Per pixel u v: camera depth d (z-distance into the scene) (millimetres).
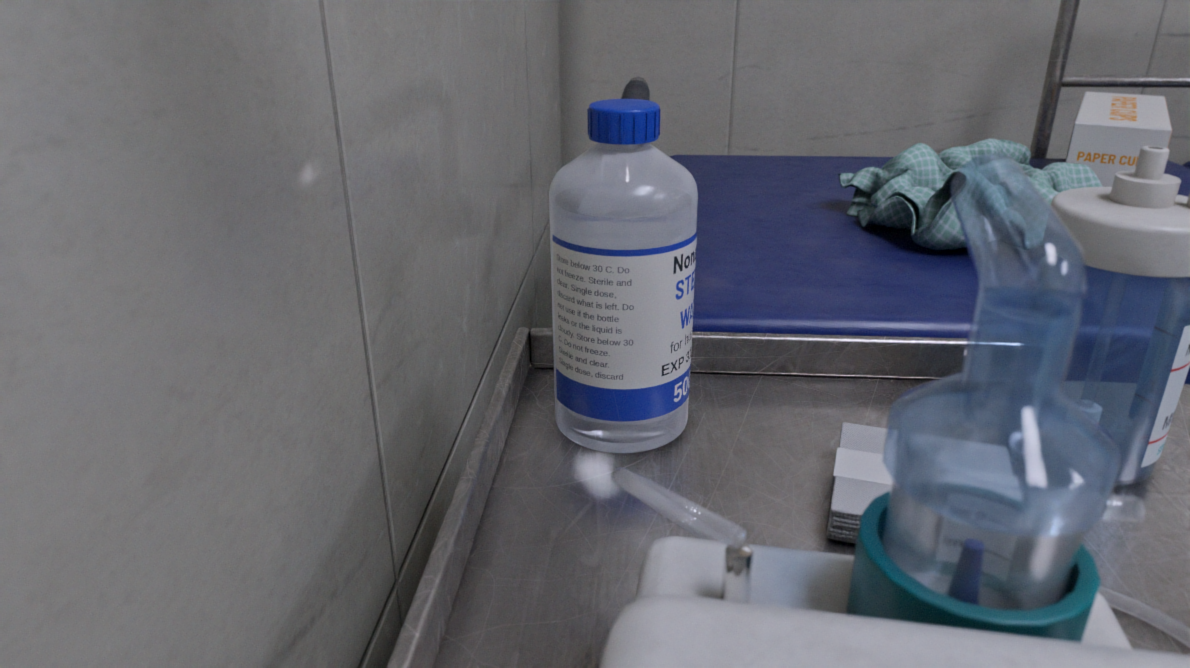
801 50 1249
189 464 275
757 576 252
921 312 629
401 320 503
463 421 677
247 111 308
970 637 178
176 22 261
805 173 1026
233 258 300
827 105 1279
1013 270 710
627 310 381
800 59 1255
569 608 318
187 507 275
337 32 392
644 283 376
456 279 640
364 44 428
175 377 266
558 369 416
